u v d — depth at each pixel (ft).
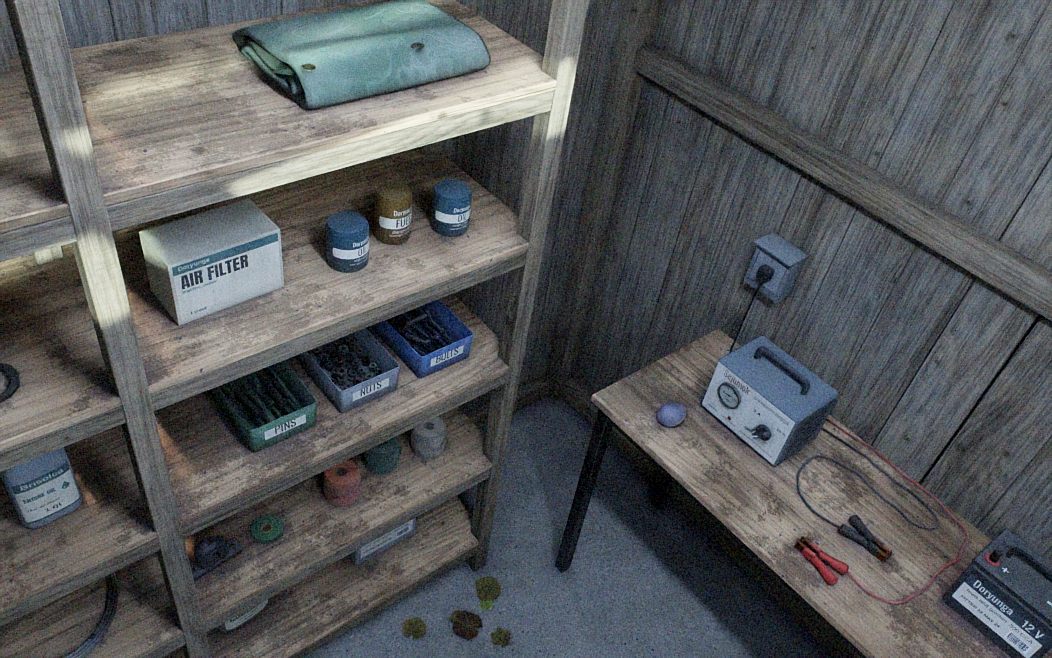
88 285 3.873
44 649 5.716
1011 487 6.339
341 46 4.486
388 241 5.560
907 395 6.755
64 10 4.576
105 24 4.749
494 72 4.985
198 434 5.724
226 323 4.852
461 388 6.351
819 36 6.263
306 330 4.927
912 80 5.846
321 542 6.585
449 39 4.773
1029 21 5.169
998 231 5.754
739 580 8.822
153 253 4.619
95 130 4.004
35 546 4.975
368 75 4.473
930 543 6.330
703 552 9.023
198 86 4.429
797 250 7.040
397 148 4.541
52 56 3.183
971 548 6.344
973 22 5.416
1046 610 5.392
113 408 4.379
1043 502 6.185
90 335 4.650
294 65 4.306
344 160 4.363
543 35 6.924
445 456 7.363
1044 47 5.156
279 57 4.388
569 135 7.893
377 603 7.578
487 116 4.825
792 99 6.622
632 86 7.675
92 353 4.555
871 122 6.184
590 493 7.822
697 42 7.131
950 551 6.298
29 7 3.038
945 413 6.549
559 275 9.199
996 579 5.554
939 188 5.965
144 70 4.481
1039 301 5.561
